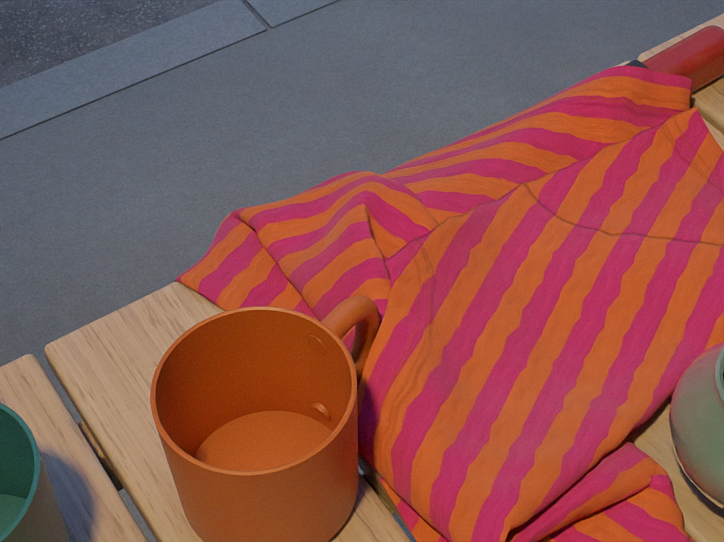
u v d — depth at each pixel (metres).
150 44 1.850
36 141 1.727
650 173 0.658
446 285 0.578
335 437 0.477
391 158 1.682
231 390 0.552
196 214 1.627
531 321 0.587
